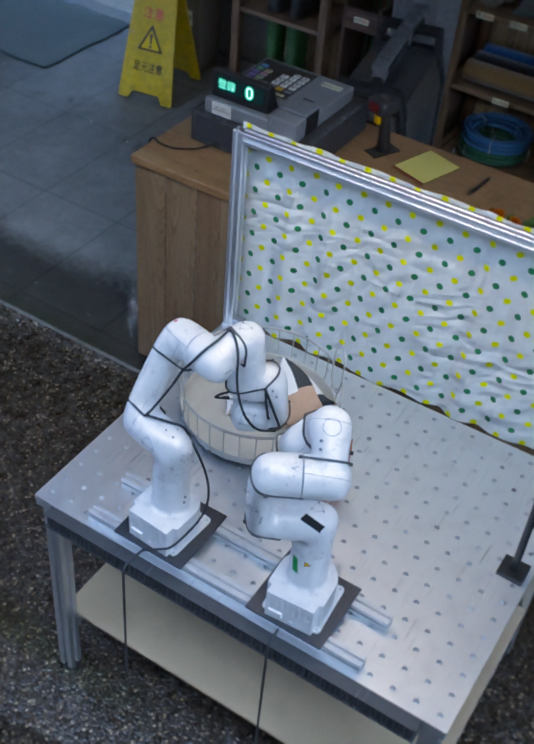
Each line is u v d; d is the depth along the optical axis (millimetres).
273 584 2075
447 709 2015
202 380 2651
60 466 3376
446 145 4879
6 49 5565
